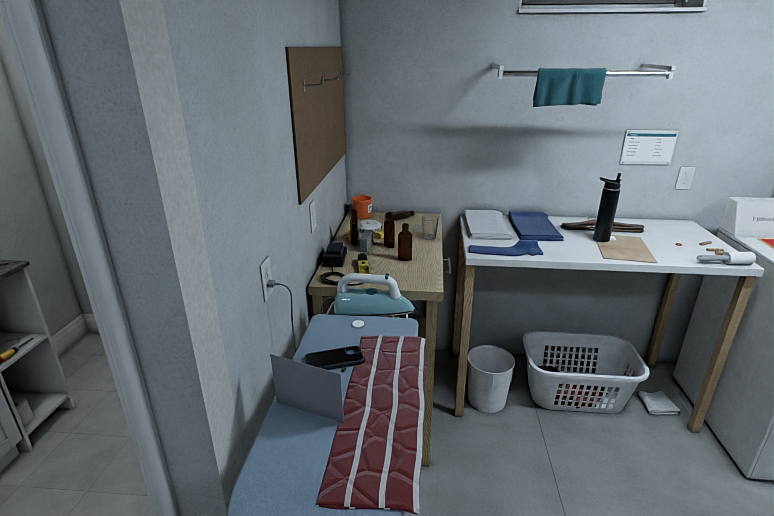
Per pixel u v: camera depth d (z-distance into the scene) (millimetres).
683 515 1912
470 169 2455
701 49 2139
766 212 2181
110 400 2518
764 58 2132
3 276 2004
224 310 1075
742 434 2094
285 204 1495
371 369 1348
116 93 741
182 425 1030
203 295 972
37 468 2117
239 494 976
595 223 2358
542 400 2444
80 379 2676
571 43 2173
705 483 2052
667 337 2763
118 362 950
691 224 2401
